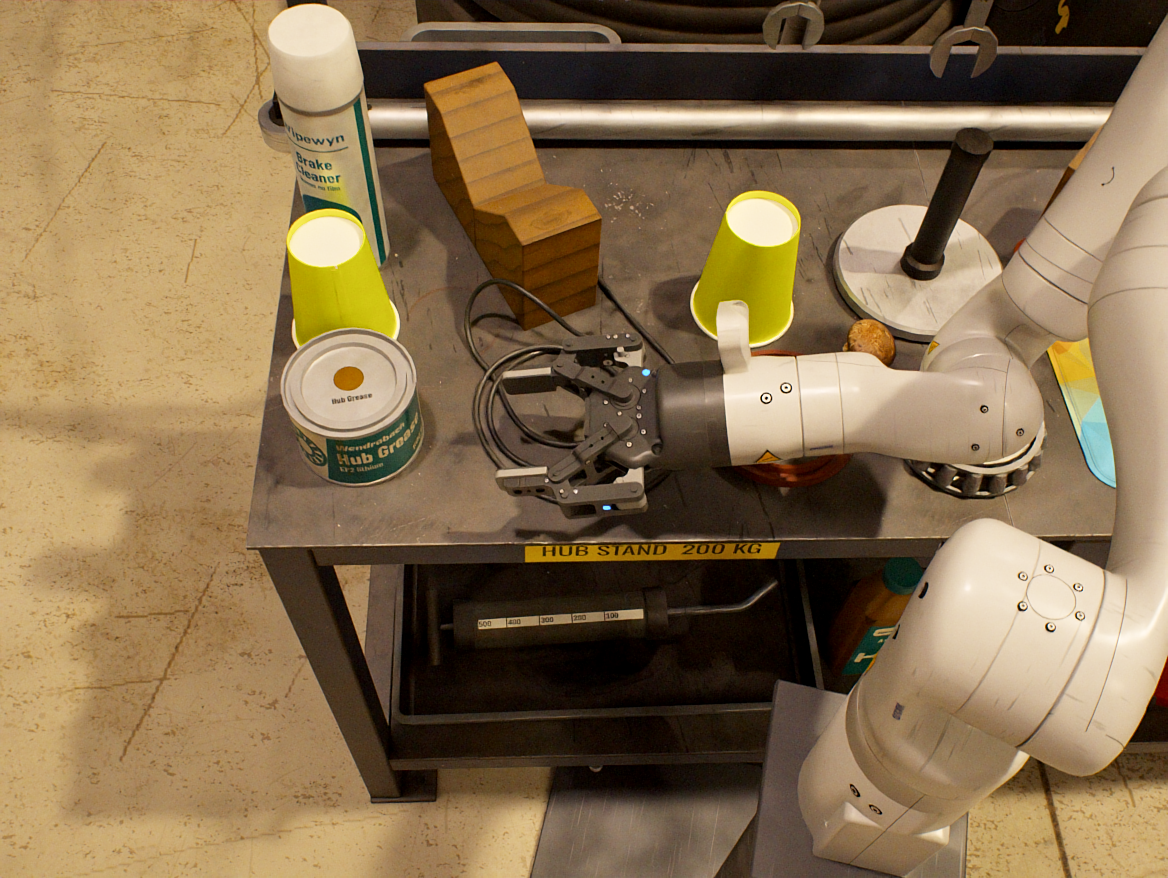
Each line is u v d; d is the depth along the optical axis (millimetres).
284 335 974
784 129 1092
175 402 1820
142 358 1863
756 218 924
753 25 1688
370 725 1247
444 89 982
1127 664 486
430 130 1020
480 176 984
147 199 2045
